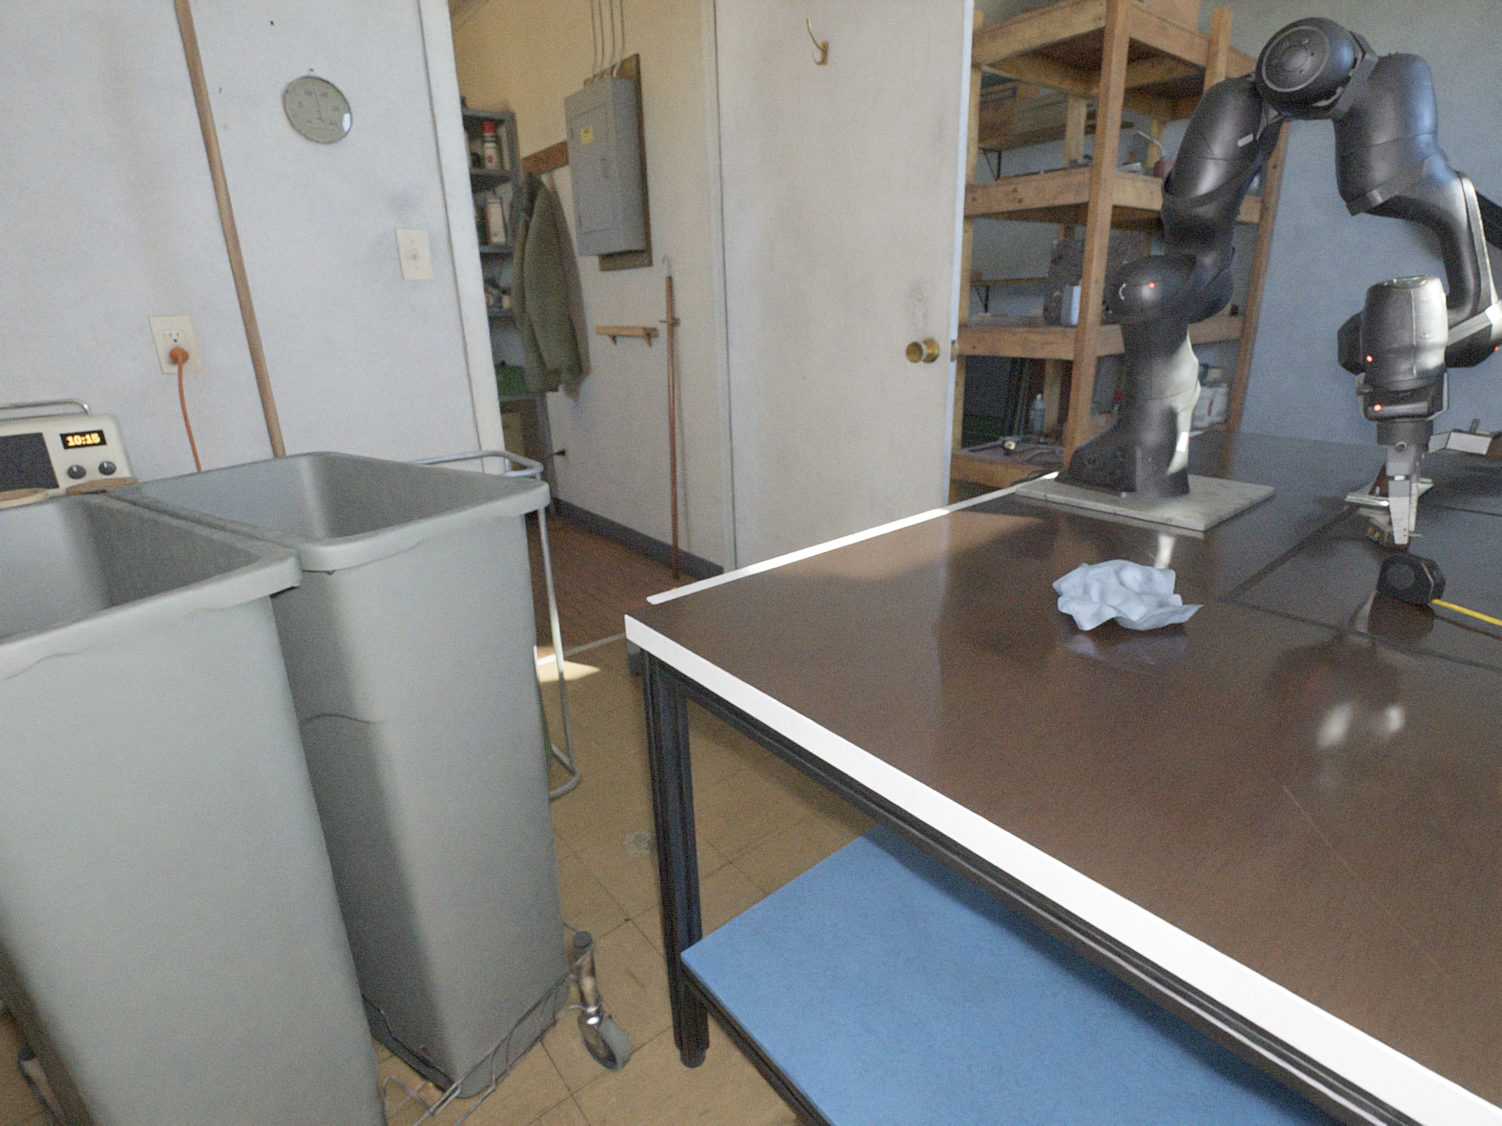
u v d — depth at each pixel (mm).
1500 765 550
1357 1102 377
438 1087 1064
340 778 804
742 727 751
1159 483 1251
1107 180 2458
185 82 1472
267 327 1657
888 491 2136
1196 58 2717
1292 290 3448
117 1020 568
